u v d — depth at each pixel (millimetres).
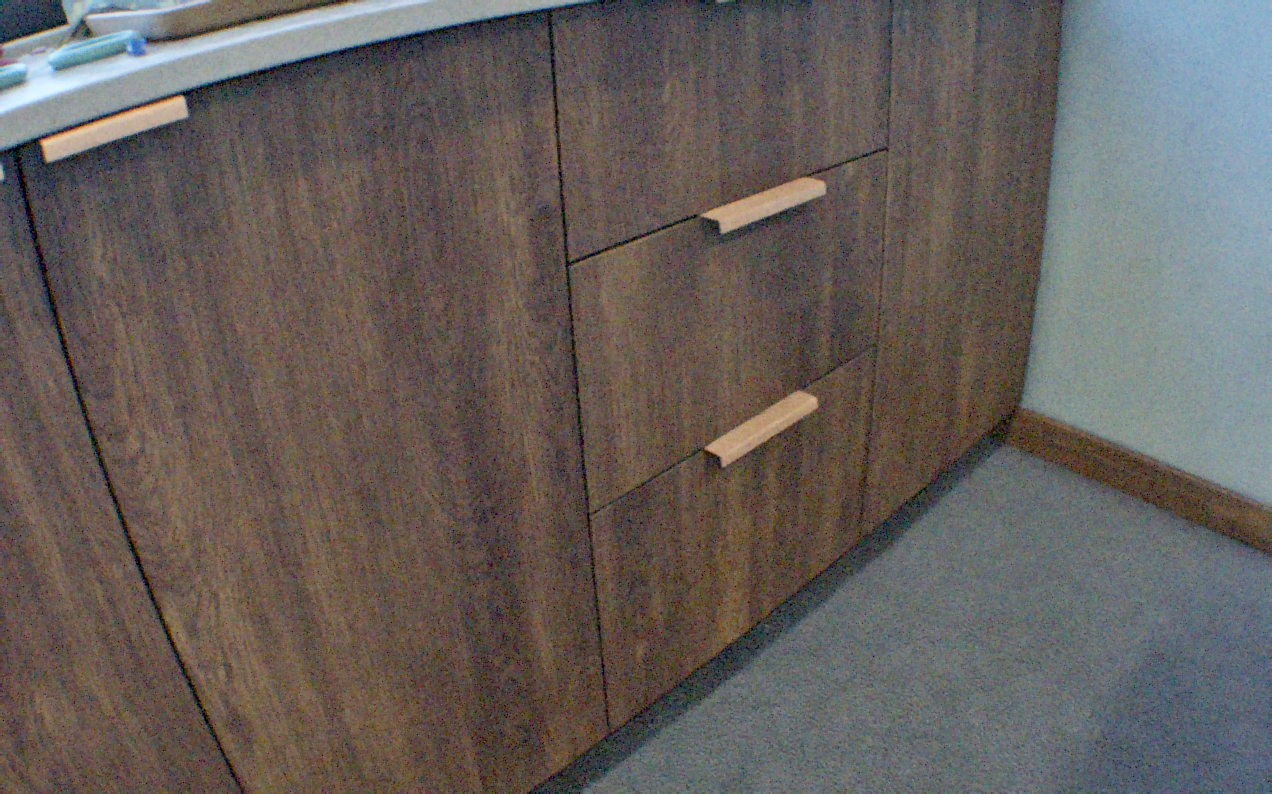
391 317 689
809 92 947
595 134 769
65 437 531
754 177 929
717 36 828
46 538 537
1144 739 1096
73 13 723
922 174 1160
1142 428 1511
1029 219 1449
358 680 774
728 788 1101
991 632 1303
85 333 522
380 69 612
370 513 731
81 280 510
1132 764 1064
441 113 660
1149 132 1315
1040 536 1483
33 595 539
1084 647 1257
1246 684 1148
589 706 1023
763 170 935
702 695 1239
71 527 549
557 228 774
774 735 1171
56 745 575
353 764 798
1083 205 1449
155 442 580
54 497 535
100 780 610
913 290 1234
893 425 1315
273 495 661
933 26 1076
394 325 693
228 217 570
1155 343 1440
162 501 596
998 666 1244
